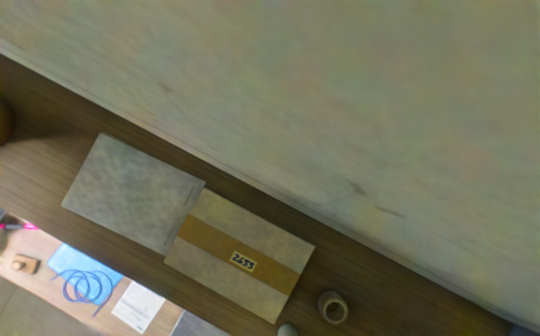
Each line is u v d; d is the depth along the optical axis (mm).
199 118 405
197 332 1332
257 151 419
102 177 773
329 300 703
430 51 103
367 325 766
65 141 808
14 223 1420
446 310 770
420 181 220
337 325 766
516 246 249
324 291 774
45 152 805
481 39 89
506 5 77
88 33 289
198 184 775
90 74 517
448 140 149
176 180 774
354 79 141
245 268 690
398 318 768
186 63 232
